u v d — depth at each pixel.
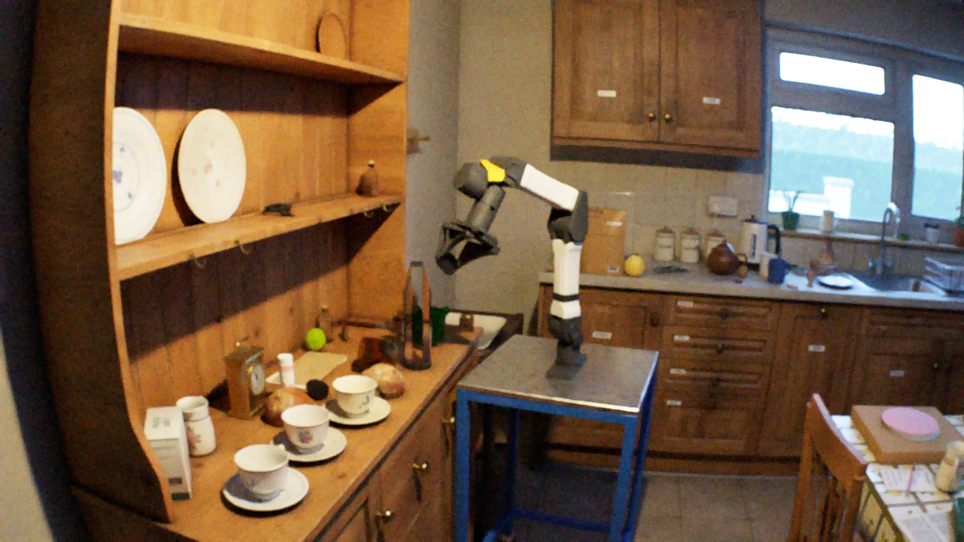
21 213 0.753
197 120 1.109
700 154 2.878
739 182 2.854
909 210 2.773
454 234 1.422
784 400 2.420
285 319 1.556
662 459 2.659
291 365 1.243
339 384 1.235
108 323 0.739
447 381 1.561
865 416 1.376
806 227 2.935
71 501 0.850
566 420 2.665
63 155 0.713
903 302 2.168
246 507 0.838
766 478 2.553
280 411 1.147
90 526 0.854
